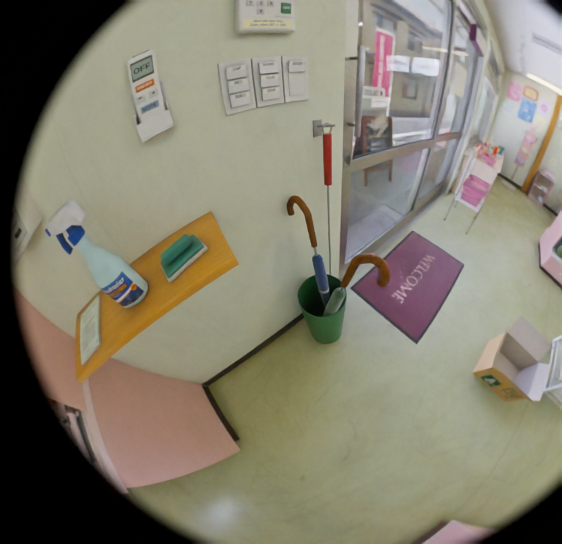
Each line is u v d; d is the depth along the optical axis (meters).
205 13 0.088
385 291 1.264
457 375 0.842
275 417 0.718
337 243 0.910
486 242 1.616
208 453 0.332
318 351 0.995
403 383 0.854
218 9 0.096
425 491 0.351
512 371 0.764
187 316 0.481
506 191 2.580
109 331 0.159
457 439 0.560
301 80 0.324
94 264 0.125
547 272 1.279
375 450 0.597
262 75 0.262
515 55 0.843
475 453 0.454
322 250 0.851
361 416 0.740
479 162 1.754
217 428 0.526
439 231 1.703
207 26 0.116
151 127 0.172
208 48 0.156
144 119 0.154
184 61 0.145
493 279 1.305
